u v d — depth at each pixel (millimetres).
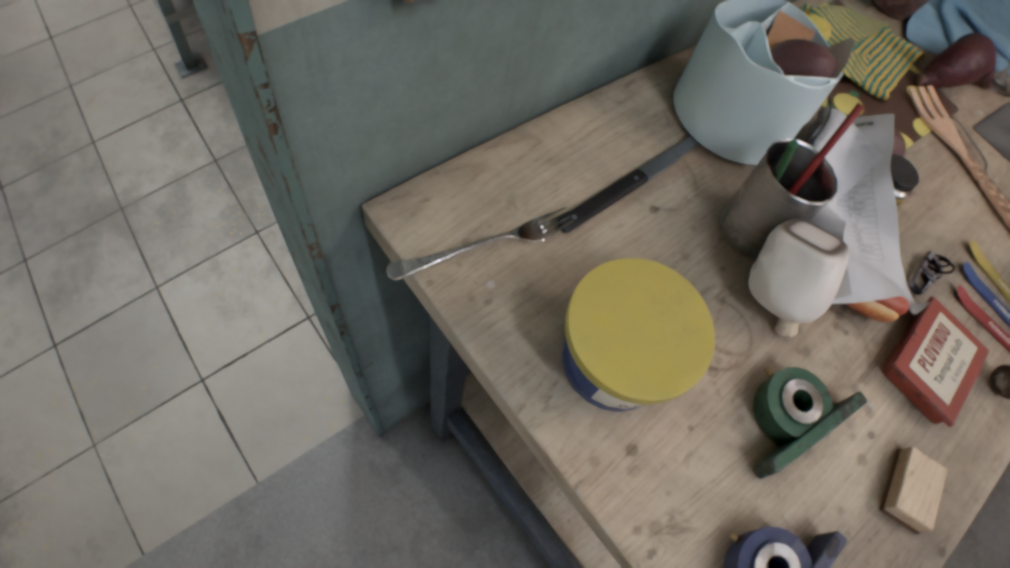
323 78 390
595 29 552
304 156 441
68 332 1303
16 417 1193
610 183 585
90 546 1100
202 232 1474
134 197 1497
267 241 1486
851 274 529
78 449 1186
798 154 517
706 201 591
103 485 1160
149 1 1863
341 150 465
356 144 471
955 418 484
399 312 813
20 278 1347
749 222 531
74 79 1665
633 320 430
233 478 1213
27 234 1405
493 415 1106
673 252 556
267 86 356
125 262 1407
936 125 699
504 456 1073
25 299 1324
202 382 1299
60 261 1383
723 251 565
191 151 1587
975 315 569
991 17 887
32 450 1167
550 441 460
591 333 421
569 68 582
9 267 1356
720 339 520
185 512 1164
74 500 1136
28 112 1587
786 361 518
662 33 641
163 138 1597
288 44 347
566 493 468
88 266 1388
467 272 520
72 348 1287
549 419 468
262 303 1407
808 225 486
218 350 1339
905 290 573
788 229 474
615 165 597
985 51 694
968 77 705
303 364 1352
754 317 535
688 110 612
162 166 1553
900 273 583
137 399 1258
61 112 1601
